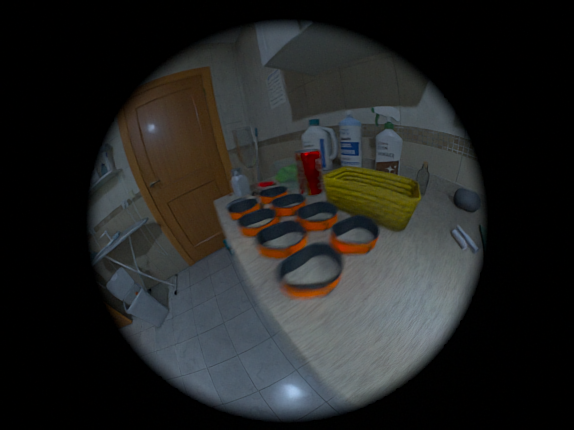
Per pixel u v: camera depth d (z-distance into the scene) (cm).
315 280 14.3
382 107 23.3
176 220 110.5
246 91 90.5
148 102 44.2
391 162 30.6
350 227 19.6
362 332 8.2
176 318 76.2
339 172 28.8
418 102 18.0
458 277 6.9
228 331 72.5
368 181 27.1
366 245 14.7
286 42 16.5
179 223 114.3
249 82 79.1
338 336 8.5
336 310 10.8
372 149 44.0
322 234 20.8
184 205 112.1
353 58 21.8
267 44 20.5
